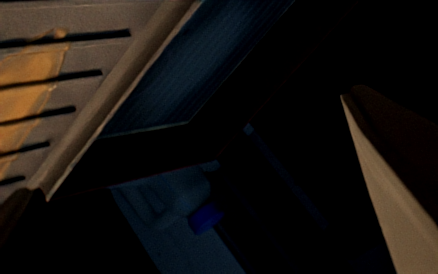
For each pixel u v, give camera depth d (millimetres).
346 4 813
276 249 1258
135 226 1265
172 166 827
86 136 340
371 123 76
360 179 899
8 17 255
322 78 923
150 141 835
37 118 311
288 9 845
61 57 292
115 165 771
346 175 907
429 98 863
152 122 831
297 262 844
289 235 870
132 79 326
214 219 1071
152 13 312
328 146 918
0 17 253
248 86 866
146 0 298
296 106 938
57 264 87
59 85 303
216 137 884
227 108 878
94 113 336
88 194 3266
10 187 340
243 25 798
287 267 1242
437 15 860
